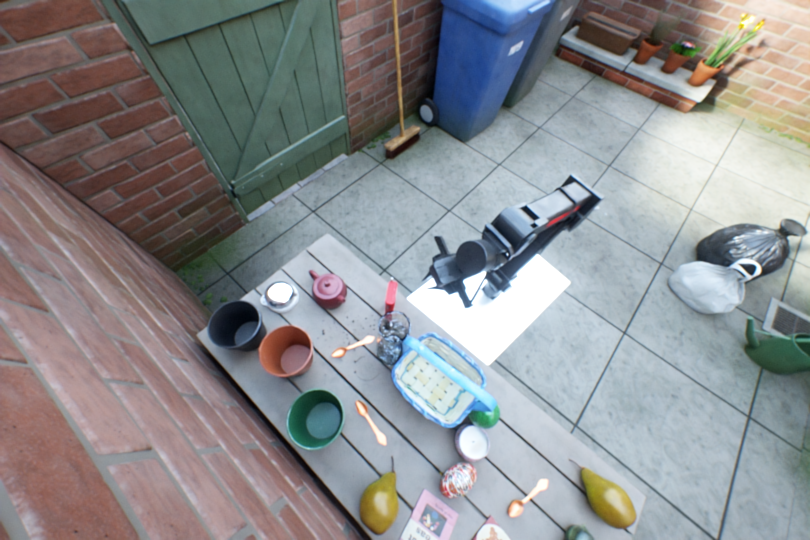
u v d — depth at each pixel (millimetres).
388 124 2324
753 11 2387
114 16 961
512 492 684
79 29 928
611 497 633
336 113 1861
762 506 1360
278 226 1873
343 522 624
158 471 301
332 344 814
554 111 2629
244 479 430
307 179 2069
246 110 1429
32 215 624
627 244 1995
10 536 176
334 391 759
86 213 1049
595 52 2830
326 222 1914
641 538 1271
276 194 1902
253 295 863
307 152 1850
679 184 2298
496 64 1803
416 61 2114
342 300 807
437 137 2362
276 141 1660
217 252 1759
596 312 1745
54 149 1037
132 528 231
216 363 827
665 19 2671
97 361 368
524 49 1933
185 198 1467
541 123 2537
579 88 2824
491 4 1579
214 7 1100
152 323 649
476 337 938
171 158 1313
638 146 2479
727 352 1684
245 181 1642
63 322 385
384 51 1843
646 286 1852
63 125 1019
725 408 1541
